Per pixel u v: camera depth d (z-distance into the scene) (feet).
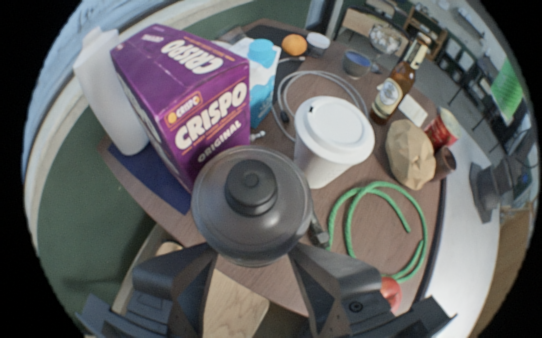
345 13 2.475
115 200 1.617
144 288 0.169
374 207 0.999
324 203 0.976
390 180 1.091
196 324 0.234
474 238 0.933
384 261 0.864
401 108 1.436
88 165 1.090
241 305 1.432
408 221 0.983
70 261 0.825
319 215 0.945
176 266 0.228
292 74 1.364
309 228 0.910
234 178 0.278
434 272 0.807
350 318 0.172
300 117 0.720
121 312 1.889
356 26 2.601
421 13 7.039
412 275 0.808
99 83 0.471
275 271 0.801
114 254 1.762
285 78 1.330
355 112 0.744
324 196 0.993
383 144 1.210
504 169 0.796
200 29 1.574
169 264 0.228
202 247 0.340
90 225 1.246
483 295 0.626
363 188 1.013
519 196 4.336
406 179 0.974
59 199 0.733
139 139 0.893
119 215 1.749
